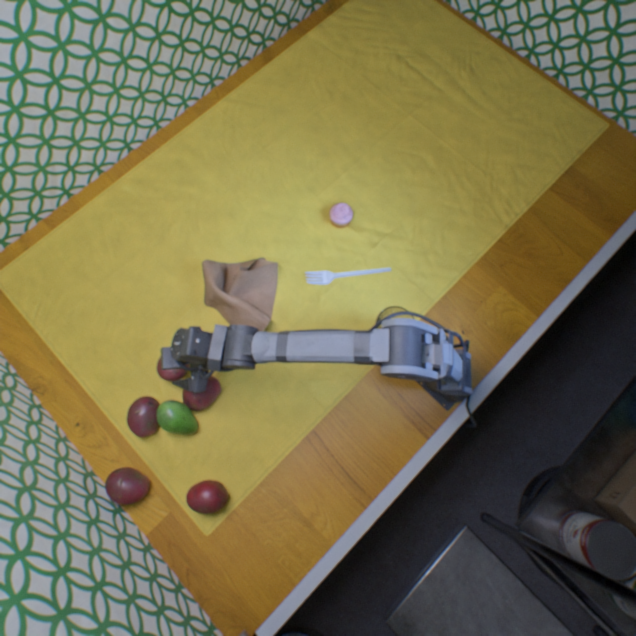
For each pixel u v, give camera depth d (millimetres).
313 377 971
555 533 1351
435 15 1259
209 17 1018
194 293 1028
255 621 841
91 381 973
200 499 834
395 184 1105
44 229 1080
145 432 891
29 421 863
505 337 993
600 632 1476
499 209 1083
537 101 1172
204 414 950
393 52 1223
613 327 1808
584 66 1113
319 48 1229
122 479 855
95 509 813
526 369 1763
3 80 790
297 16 1233
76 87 902
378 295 1023
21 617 510
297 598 854
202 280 1037
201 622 810
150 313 1016
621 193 1093
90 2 803
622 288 1855
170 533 885
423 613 1458
